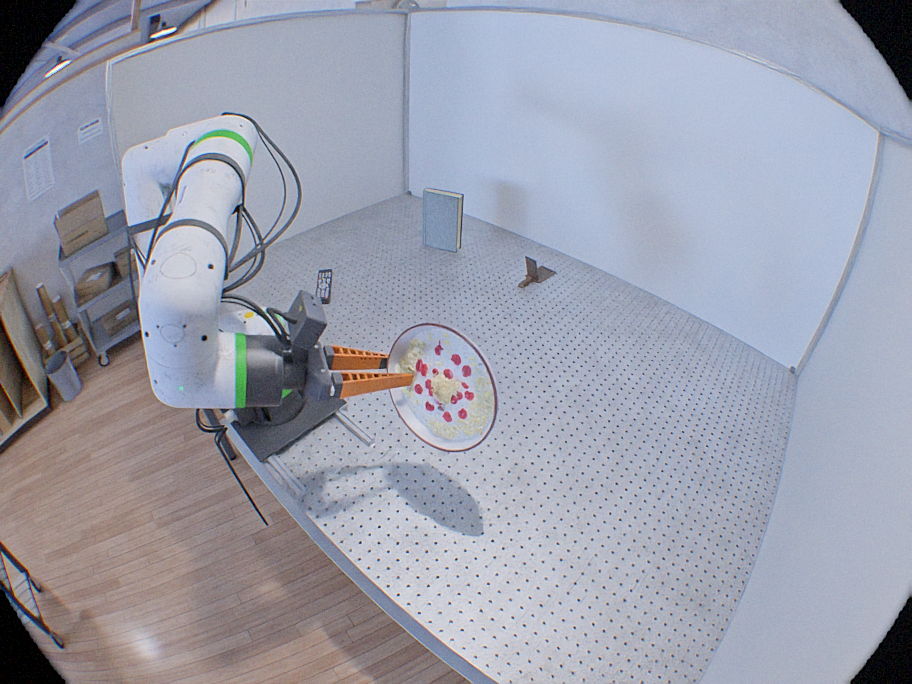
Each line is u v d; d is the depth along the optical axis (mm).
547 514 818
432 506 826
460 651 602
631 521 801
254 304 512
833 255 913
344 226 1764
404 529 784
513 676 565
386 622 1388
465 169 1765
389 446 936
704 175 1124
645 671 550
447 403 649
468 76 1501
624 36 1036
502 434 974
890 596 155
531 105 1405
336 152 1648
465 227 1782
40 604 905
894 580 168
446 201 1489
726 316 1293
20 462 1538
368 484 856
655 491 855
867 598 212
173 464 1820
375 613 1413
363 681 1190
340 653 1268
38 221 1755
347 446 927
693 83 984
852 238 835
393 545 756
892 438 353
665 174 1216
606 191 1396
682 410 1040
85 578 1200
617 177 1340
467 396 627
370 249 1608
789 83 756
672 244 1322
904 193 442
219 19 3815
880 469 356
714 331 1318
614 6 1398
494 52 1369
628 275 1501
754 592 589
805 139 817
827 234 902
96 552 1334
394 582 698
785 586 477
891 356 448
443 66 1545
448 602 673
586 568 725
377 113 1694
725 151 1034
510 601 688
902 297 442
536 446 950
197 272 406
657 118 1132
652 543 758
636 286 1499
